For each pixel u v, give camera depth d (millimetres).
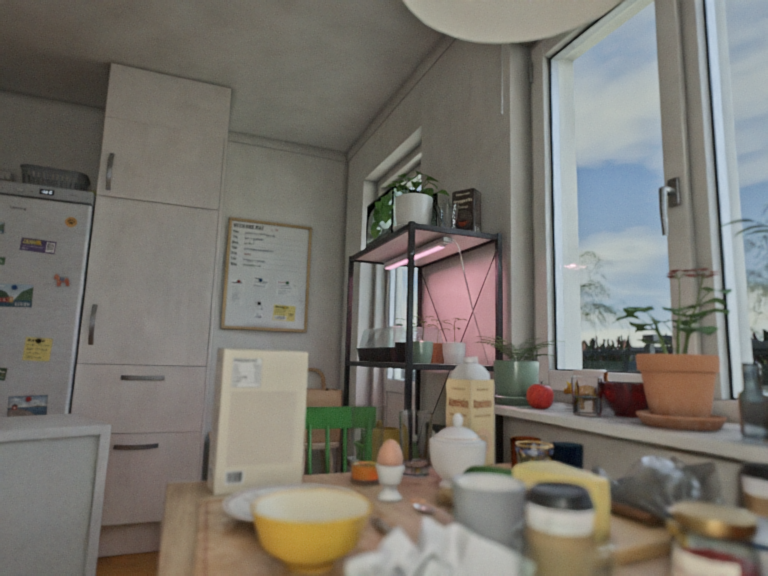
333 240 3621
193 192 2716
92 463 1431
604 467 1307
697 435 887
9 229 2340
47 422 1461
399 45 2435
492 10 800
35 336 2327
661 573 564
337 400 3210
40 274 2364
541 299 1695
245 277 3345
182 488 866
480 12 798
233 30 2357
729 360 1149
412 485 931
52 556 1346
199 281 2671
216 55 2558
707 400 974
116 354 2483
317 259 3559
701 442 846
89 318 2459
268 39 2417
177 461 2526
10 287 2313
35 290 2349
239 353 874
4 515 1280
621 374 1365
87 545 1399
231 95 2946
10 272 2321
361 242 3302
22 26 2371
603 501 628
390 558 492
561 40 1707
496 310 1754
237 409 862
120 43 2481
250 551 584
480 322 1906
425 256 2146
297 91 2881
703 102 1235
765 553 485
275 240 3451
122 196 2582
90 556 1393
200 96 2797
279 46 2469
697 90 1247
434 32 2332
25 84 2888
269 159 3518
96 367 2444
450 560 486
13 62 2670
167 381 2554
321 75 2712
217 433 851
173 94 2744
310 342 3466
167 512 732
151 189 2638
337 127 3315
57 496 1365
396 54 2507
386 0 2133
